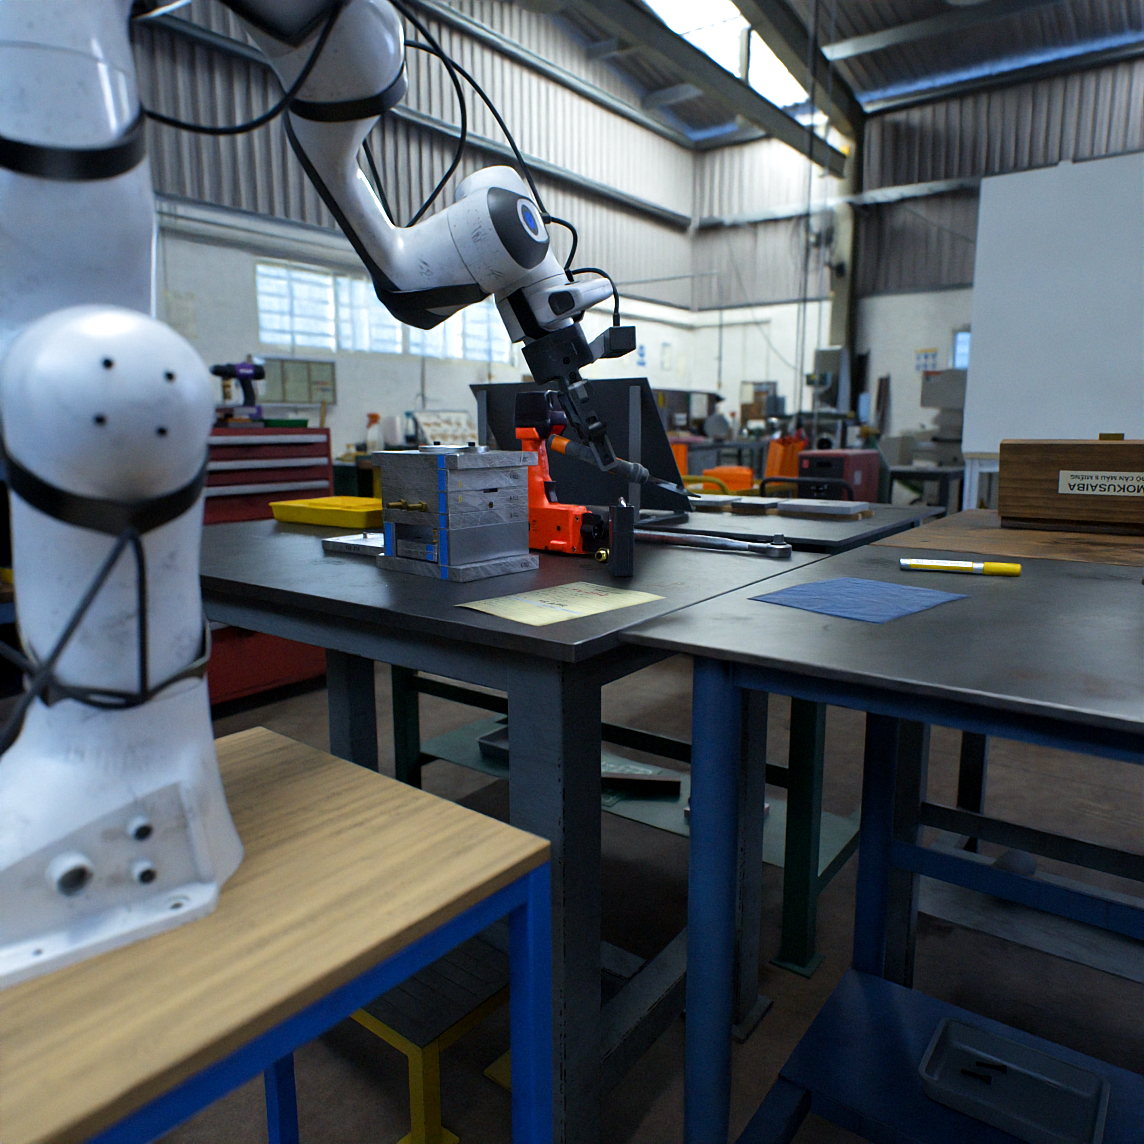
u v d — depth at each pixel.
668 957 1.305
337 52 0.667
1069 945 1.392
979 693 0.602
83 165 0.488
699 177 11.206
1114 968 1.333
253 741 0.866
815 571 1.095
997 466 3.080
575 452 0.984
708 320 11.232
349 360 6.933
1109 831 2.126
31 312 0.541
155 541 0.532
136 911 0.547
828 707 3.060
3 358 0.507
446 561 1.144
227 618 1.322
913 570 1.101
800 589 0.973
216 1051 0.450
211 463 2.762
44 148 0.473
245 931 0.541
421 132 7.485
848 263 9.718
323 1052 1.383
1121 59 8.378
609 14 5.847
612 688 3.286
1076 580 1.028
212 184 6.010
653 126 10.232
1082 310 2.835
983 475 6.534
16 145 0.468
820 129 9.323
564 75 8.849
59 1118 0.395
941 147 9.439
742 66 7.740
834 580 1.028
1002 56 8.840
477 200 0.842
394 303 0.881
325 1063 1.359
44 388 0.447
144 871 0.543
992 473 6.495
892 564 1.148
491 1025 1.445
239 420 2.951
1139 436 2.785
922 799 1.433
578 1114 1.039
